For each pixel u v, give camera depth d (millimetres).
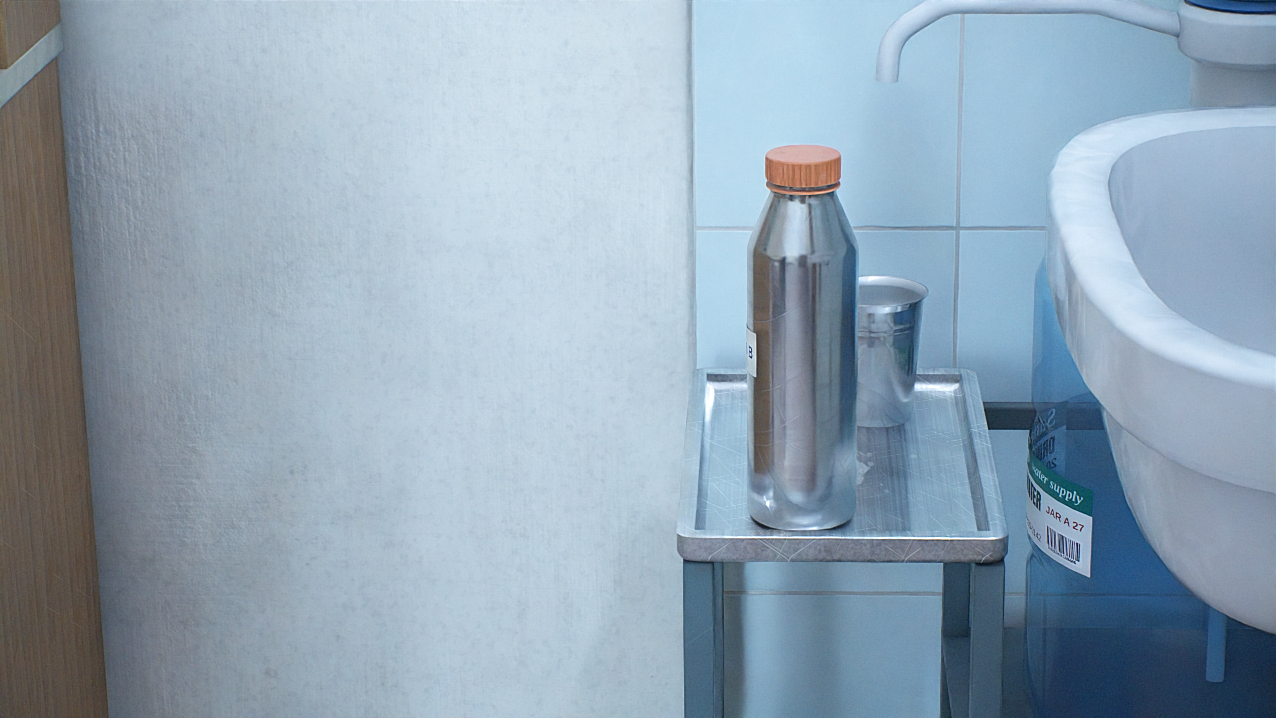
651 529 2302
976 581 1868
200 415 2289
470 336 2258
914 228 2206
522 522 2305
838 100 2177
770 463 1886
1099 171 1501
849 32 2160
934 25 2156
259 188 2228
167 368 2278
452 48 2186
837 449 1883
